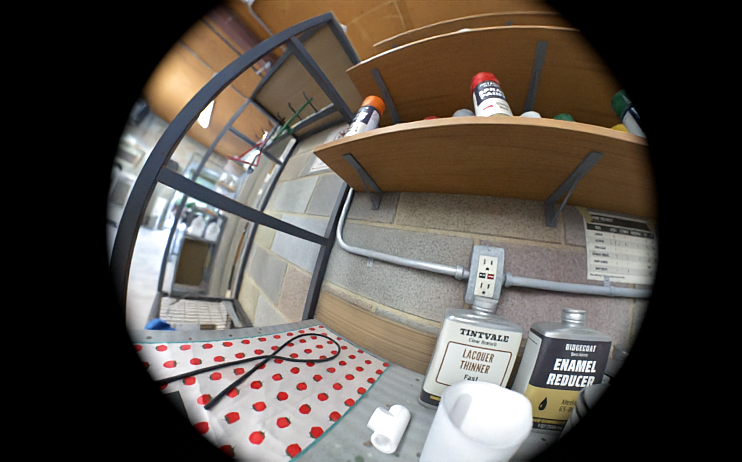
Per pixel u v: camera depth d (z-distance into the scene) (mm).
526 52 157
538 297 199
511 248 252
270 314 486
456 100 356
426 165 275
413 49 249
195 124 1656
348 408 122
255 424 59
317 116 444
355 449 68
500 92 174
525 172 197
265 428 60
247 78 995
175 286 799
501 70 224
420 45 235
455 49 221
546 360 100
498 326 150
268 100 609
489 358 138
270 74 437
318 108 665
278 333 235
